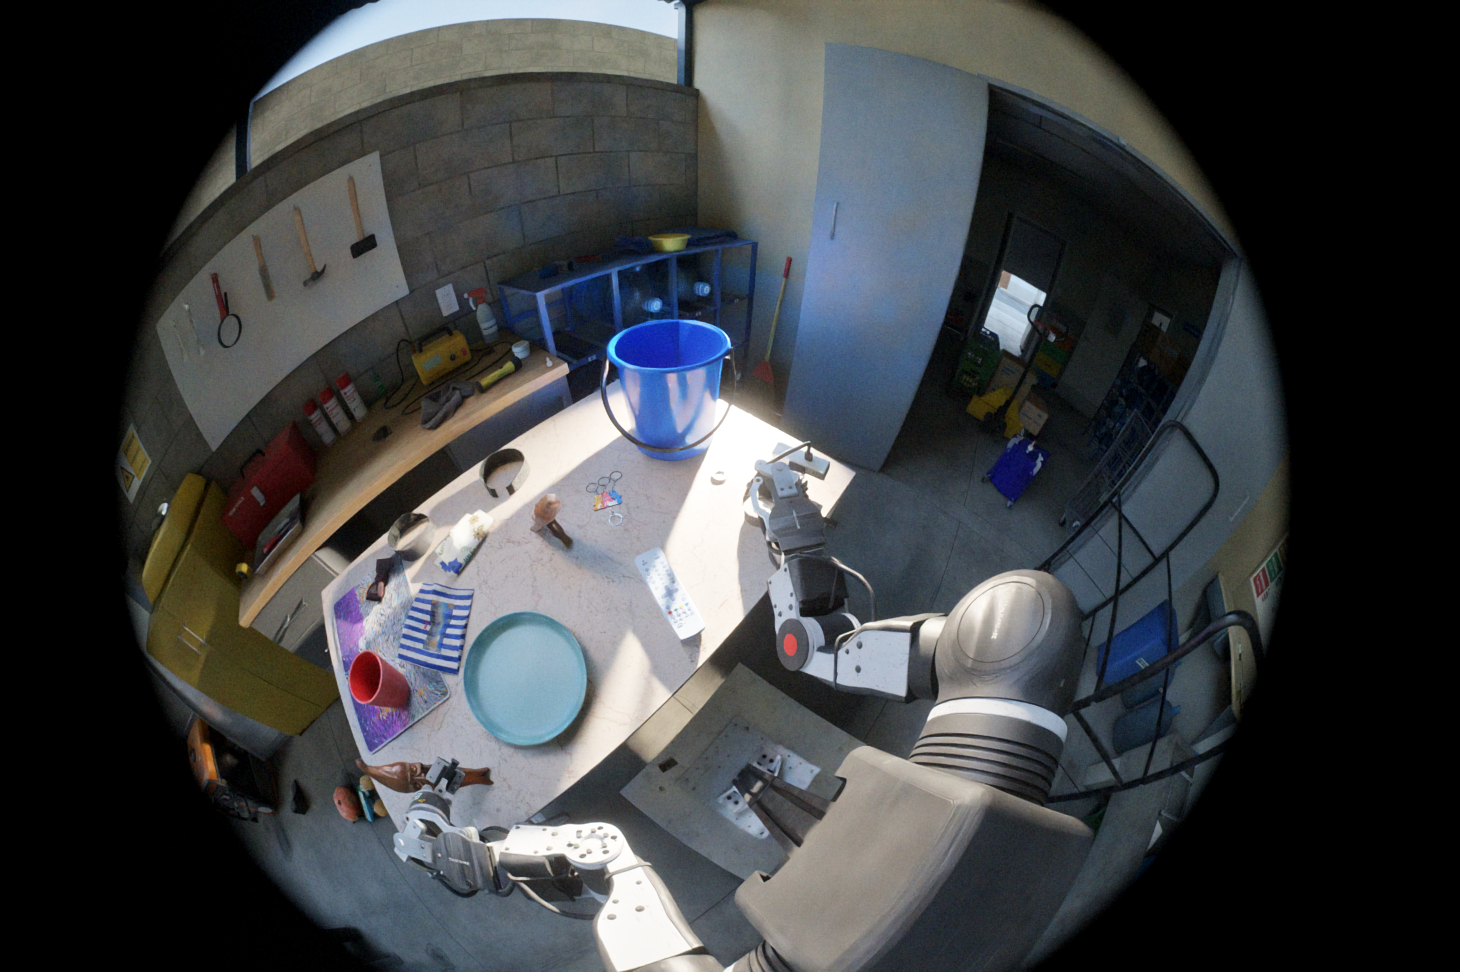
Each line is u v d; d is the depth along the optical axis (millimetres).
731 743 633
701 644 541
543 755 391
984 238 2775
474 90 465
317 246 419
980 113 425
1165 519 504
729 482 789
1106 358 2113
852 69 538
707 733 658
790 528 385
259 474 431
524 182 922
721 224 1627
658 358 856
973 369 2247
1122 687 230
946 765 98
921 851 52
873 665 230
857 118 711
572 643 517
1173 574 438
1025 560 1413
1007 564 1412
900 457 1979
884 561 1484
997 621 140
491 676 465
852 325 1386
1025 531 1552
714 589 612
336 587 521
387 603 524
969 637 149
